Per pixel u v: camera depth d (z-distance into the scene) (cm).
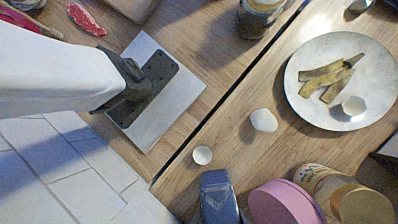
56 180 20.3
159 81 30.5
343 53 27.2
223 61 31.2
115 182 27.0
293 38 29.4
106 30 35.6
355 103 25.9
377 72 26.0
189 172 31.2
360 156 26.9
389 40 27.0
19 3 37.4
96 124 34.9
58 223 16.6
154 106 31.5
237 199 29.6
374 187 26.4
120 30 35.0
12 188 16.4
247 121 30.0
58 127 28.5
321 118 26.9
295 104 27.3
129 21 34.8
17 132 22.1
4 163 17.8
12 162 18.4
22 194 16.5
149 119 31.5
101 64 14.7
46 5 38.4
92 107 16.4
